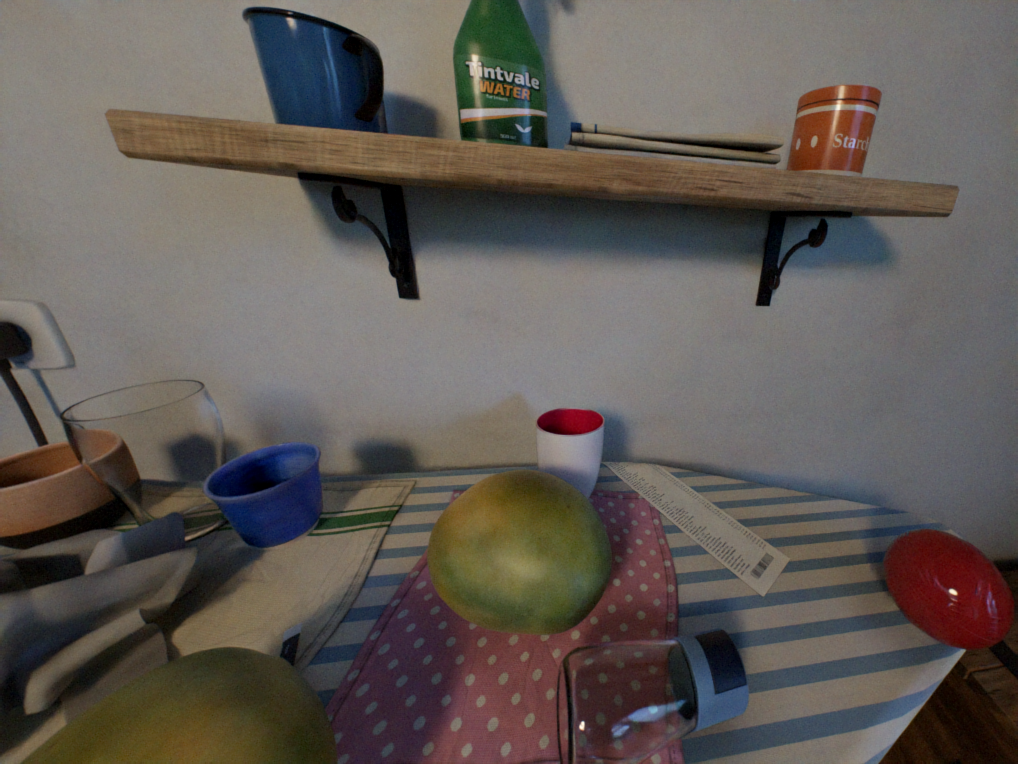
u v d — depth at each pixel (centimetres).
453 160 27.8
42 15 33.3
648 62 41.9
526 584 25.6
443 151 27.5
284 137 25.7
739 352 57.1
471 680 27.2
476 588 25.6
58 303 41.0
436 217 43.9
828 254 53.7
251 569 34.1
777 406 61.9
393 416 51.8
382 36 37.4
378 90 29.4
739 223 50.0
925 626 30.1
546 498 29.8
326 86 28.5
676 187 31.0
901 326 60.2
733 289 53.2
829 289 55.7
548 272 48.3
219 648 21.1
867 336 59.8
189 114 37.2
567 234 47.0
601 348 53.2
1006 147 52.2
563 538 27.6
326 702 25.5
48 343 41.4
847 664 29.7
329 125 29.3
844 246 53.6
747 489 48.5
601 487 47.2
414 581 33.9
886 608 34.3
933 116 49.1
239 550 35.9
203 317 43.8
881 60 45.6
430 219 43.9
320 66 28.0
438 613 31.4
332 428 51.0
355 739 23.8
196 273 42.1
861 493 72.7
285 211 41.4
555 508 29.2
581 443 39.7
